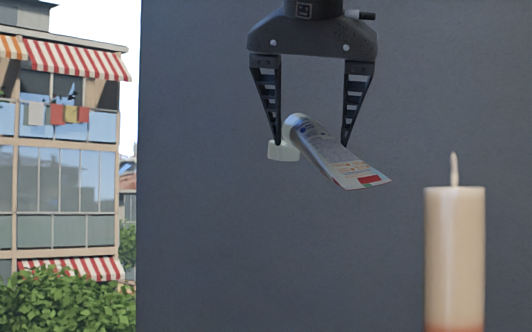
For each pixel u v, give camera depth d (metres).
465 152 0.854
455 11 0.871
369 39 0.612
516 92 0.805
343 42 0.617
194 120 1.254
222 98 1.200
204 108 1.235
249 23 1.159
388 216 0.936
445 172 0.874
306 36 0.622
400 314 0.912
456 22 0.870
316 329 1.019
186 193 1.262
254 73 0.661
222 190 1.189
